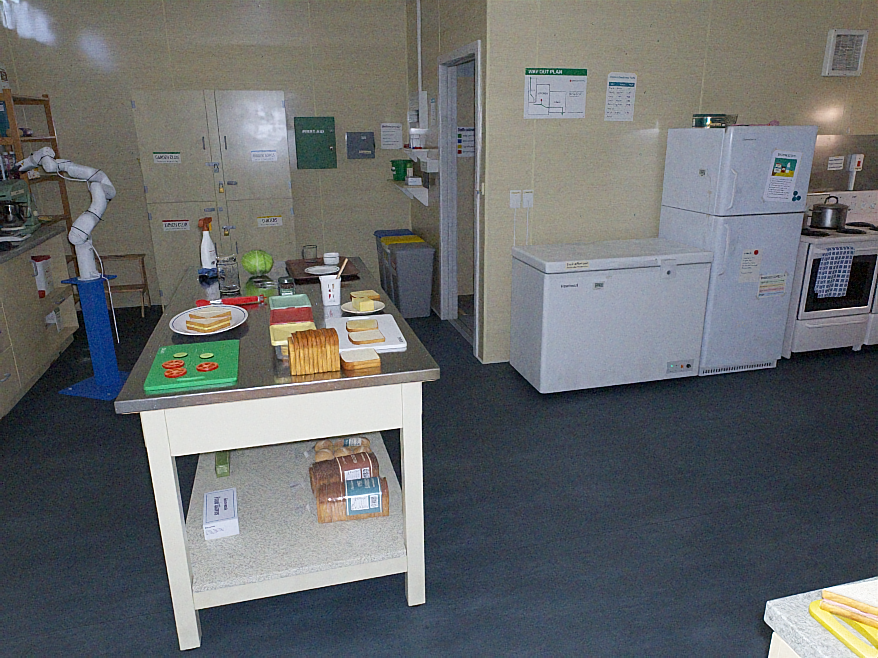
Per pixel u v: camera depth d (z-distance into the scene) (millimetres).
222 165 5447
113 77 5424
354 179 6178
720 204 3826
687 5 4099
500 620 2154
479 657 2005
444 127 5017
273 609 2213
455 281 5416
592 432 3460
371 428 1978
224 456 2647
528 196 4187
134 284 5852
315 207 6161
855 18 4432
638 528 2636
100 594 2292
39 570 2420
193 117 5264
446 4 4601
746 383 4089
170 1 5369
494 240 4230
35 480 3041
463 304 5953
